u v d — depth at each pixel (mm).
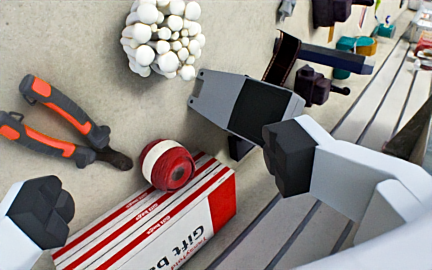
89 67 251
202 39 271
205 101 354
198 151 441
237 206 491
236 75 322
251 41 435
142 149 352
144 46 231
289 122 68
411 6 2040
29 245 59
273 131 66
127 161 333
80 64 242
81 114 242
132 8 243
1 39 179
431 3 2616
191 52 262
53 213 65
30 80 189
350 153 52
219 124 333
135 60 258
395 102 728
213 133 462
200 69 368
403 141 527
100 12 235
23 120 220
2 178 221
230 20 375
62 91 239
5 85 196
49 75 223
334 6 518
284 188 65
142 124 334
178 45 248
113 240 306
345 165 52
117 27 255
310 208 464
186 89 368
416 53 962
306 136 61
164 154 321
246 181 543
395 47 1181
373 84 840
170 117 367
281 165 63
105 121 291
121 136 317
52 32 209
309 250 394
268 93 289
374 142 590
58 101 216
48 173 260
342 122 692
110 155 300
